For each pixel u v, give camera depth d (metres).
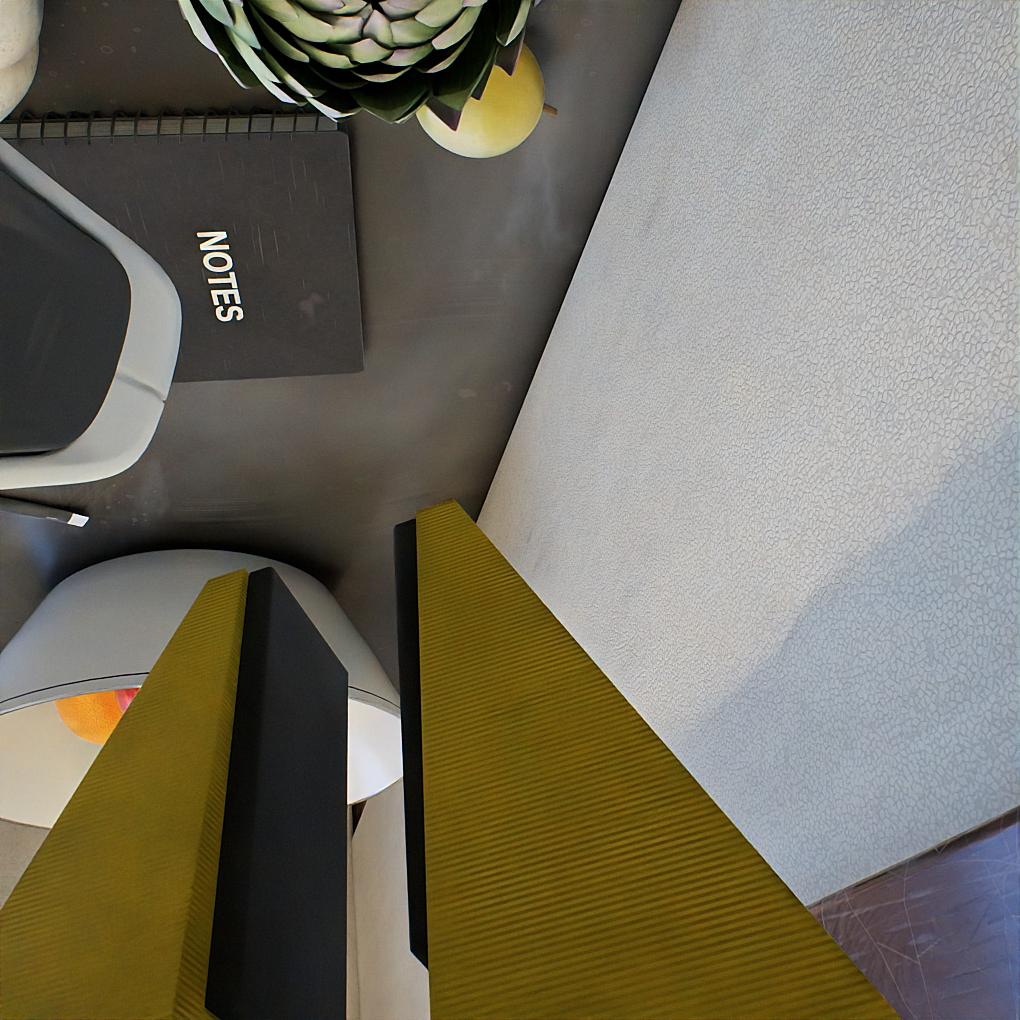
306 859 0.068
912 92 0.254
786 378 0.310
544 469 0.542
